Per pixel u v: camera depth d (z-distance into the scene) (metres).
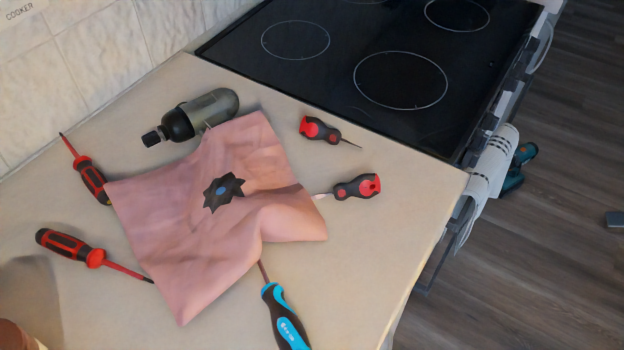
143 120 0.769
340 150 0.730
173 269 0.559
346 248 0.614
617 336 1.467
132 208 0.621
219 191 0.619
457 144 0.763
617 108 2.182
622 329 1.482
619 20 2.689
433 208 0.659
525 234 1.714
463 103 0.830
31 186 0.675
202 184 0.654
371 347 0.529
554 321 1.496
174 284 0.544
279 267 0.594
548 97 2.228
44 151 0.720
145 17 0.787
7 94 0.636
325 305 0.561
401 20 1.007
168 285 0.546
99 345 0.526
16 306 0.555
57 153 0.718
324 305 0.561
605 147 2.013
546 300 1.544
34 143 0.705
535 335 1.466
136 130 0.753
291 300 0.565
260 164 0.669
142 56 0.818
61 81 0.700
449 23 1.002
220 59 0.906
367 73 0.883
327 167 0.706
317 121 0.722
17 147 0.683
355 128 0.763
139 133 0.749
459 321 1.492
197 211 0.621
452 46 0.946
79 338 0.531
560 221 1.754
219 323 0.545
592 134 2.065
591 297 1.553
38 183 0.679
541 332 1.472
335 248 0.614
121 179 0.686
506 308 1.523
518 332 1.471
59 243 0.582
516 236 1.707
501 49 0.941
